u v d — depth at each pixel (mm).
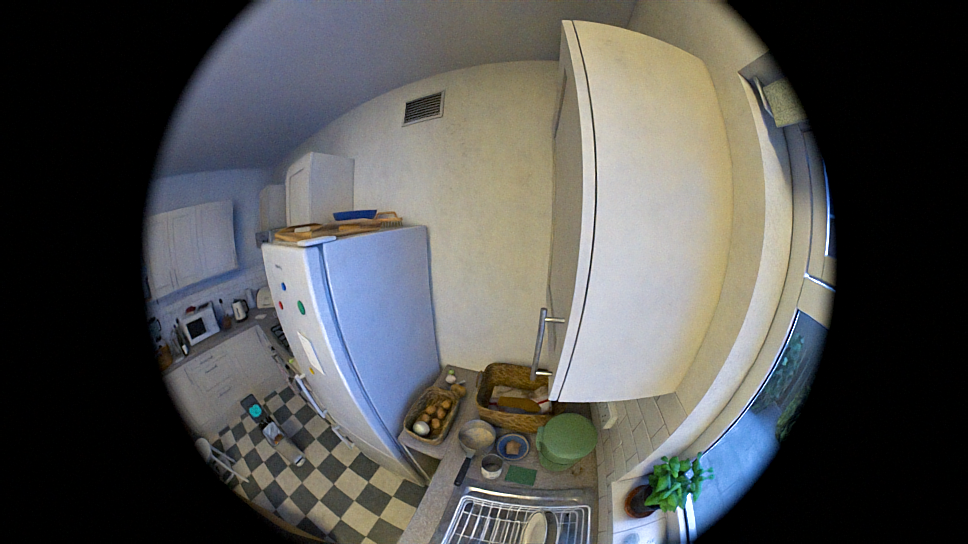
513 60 637
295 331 469
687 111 147
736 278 151
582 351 278
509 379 909
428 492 339
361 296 531
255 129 522
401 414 674
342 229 723
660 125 174
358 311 516
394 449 567
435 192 882
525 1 270
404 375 736
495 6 306
